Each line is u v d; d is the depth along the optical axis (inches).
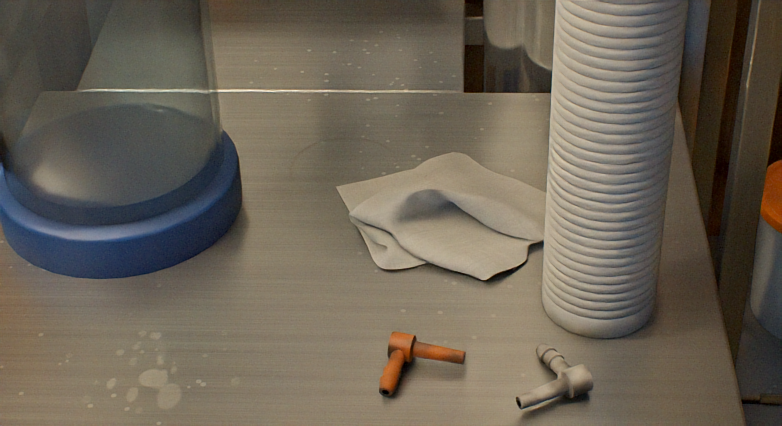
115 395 30.27
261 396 30.13
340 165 36.82
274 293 32.81
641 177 28.85
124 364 31.03
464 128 38.05
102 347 31.48
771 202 44.02
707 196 48.11
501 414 29.54
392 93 39.53
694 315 31.85
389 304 32.40
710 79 45.43
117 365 31.01
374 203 33.79
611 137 28.18
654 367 30.55
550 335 31.44
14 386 30.56
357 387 30.28
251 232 34.66
